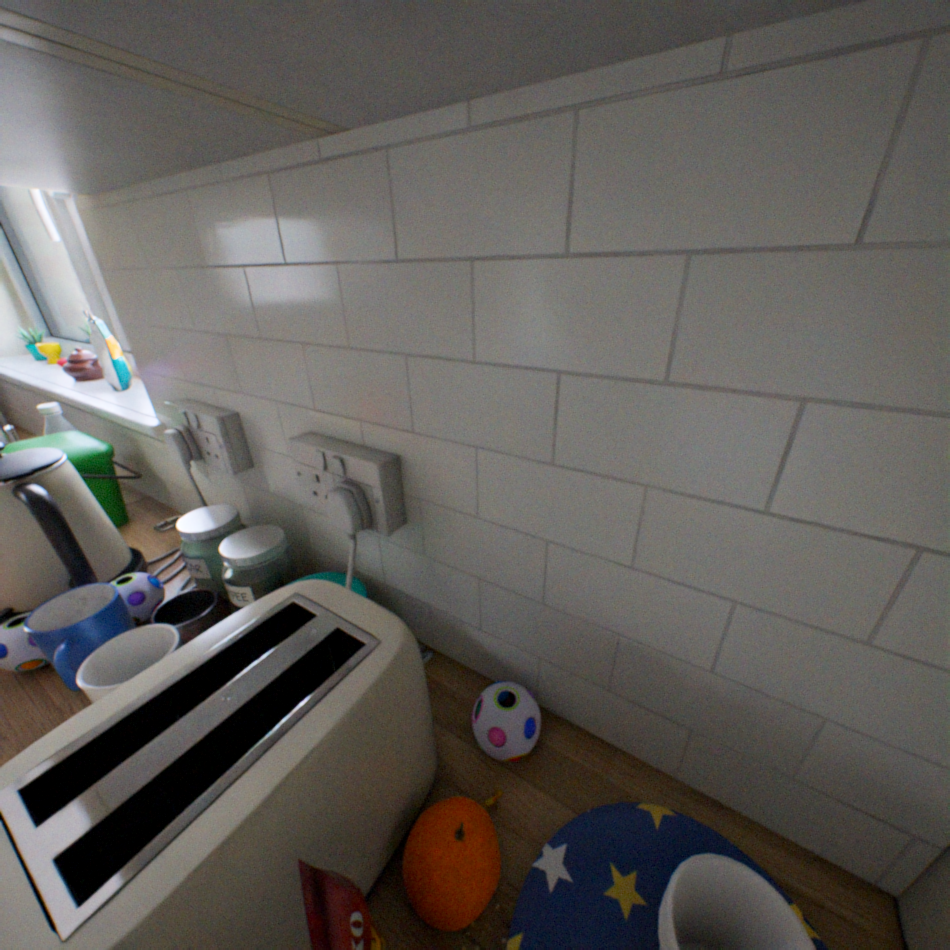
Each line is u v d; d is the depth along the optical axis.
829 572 0.258
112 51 0.205
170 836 0.201
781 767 0.330
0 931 0.173
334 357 0.423
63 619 0.500
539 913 0.301
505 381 0.328
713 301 0.236
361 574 0.562
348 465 0.428
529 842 0.353
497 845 0.315
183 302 0.535
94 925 0.174
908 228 0.187
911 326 0.198
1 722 0.451
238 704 0.263
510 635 0.445
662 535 0.307
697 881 0.256
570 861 0.329
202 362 0.568
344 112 0.281
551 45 0.201
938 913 0.280
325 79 0.234
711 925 0.268
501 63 0.218
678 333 0.251
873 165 0.185
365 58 0.212
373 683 0.278
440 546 0.449
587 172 0.244
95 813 0.210
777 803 0.346
